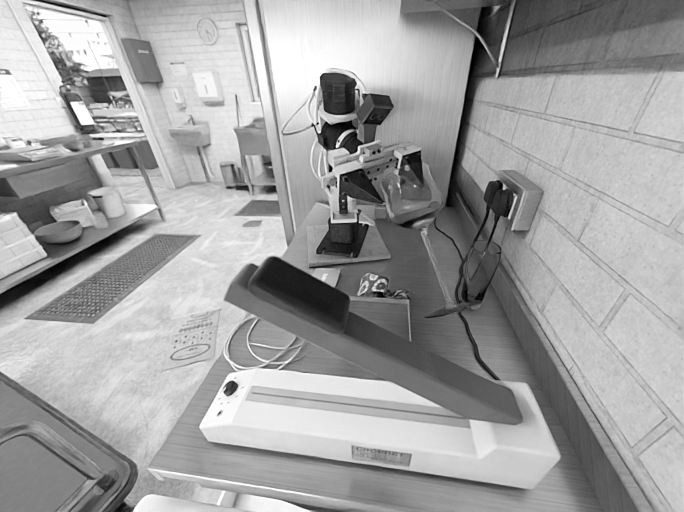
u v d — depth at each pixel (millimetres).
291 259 812
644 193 310
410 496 341
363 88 430
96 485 859
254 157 4218
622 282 332
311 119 517
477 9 802
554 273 463
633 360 314
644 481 296
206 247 2703
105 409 1358
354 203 769
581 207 408
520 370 483
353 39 878
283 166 1143
